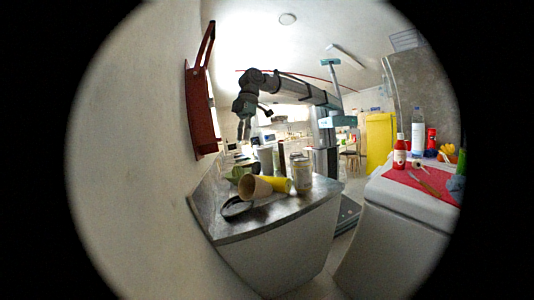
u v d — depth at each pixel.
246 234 0.241
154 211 0.087
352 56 1.010
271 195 0.388
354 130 2.330
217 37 0.673
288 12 0.446
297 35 0.784
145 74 0.076
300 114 3.747
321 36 0.746
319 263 0.452
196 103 0.300
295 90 0.392
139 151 0.082
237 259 0.250
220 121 3.202
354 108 3.002
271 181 0.393
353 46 0.772
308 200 0.319
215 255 0.206
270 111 0.355
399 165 0.270
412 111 0.361
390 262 0.144
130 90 0.056
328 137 0.990
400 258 0.112
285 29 0.693
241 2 0.309
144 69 0.070
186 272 0.083
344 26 0.480
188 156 0.263
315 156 1.091
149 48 0.060
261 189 0.313
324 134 0.979
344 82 2.111
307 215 0.308
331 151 1.009
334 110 0.824
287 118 3.504
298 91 0.405
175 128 0.201
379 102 2.060
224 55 1.014
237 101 0.273
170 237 0.095
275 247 0.289
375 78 1.511
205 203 0.261
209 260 0.164
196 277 0.094
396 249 0.142
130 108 0.063
